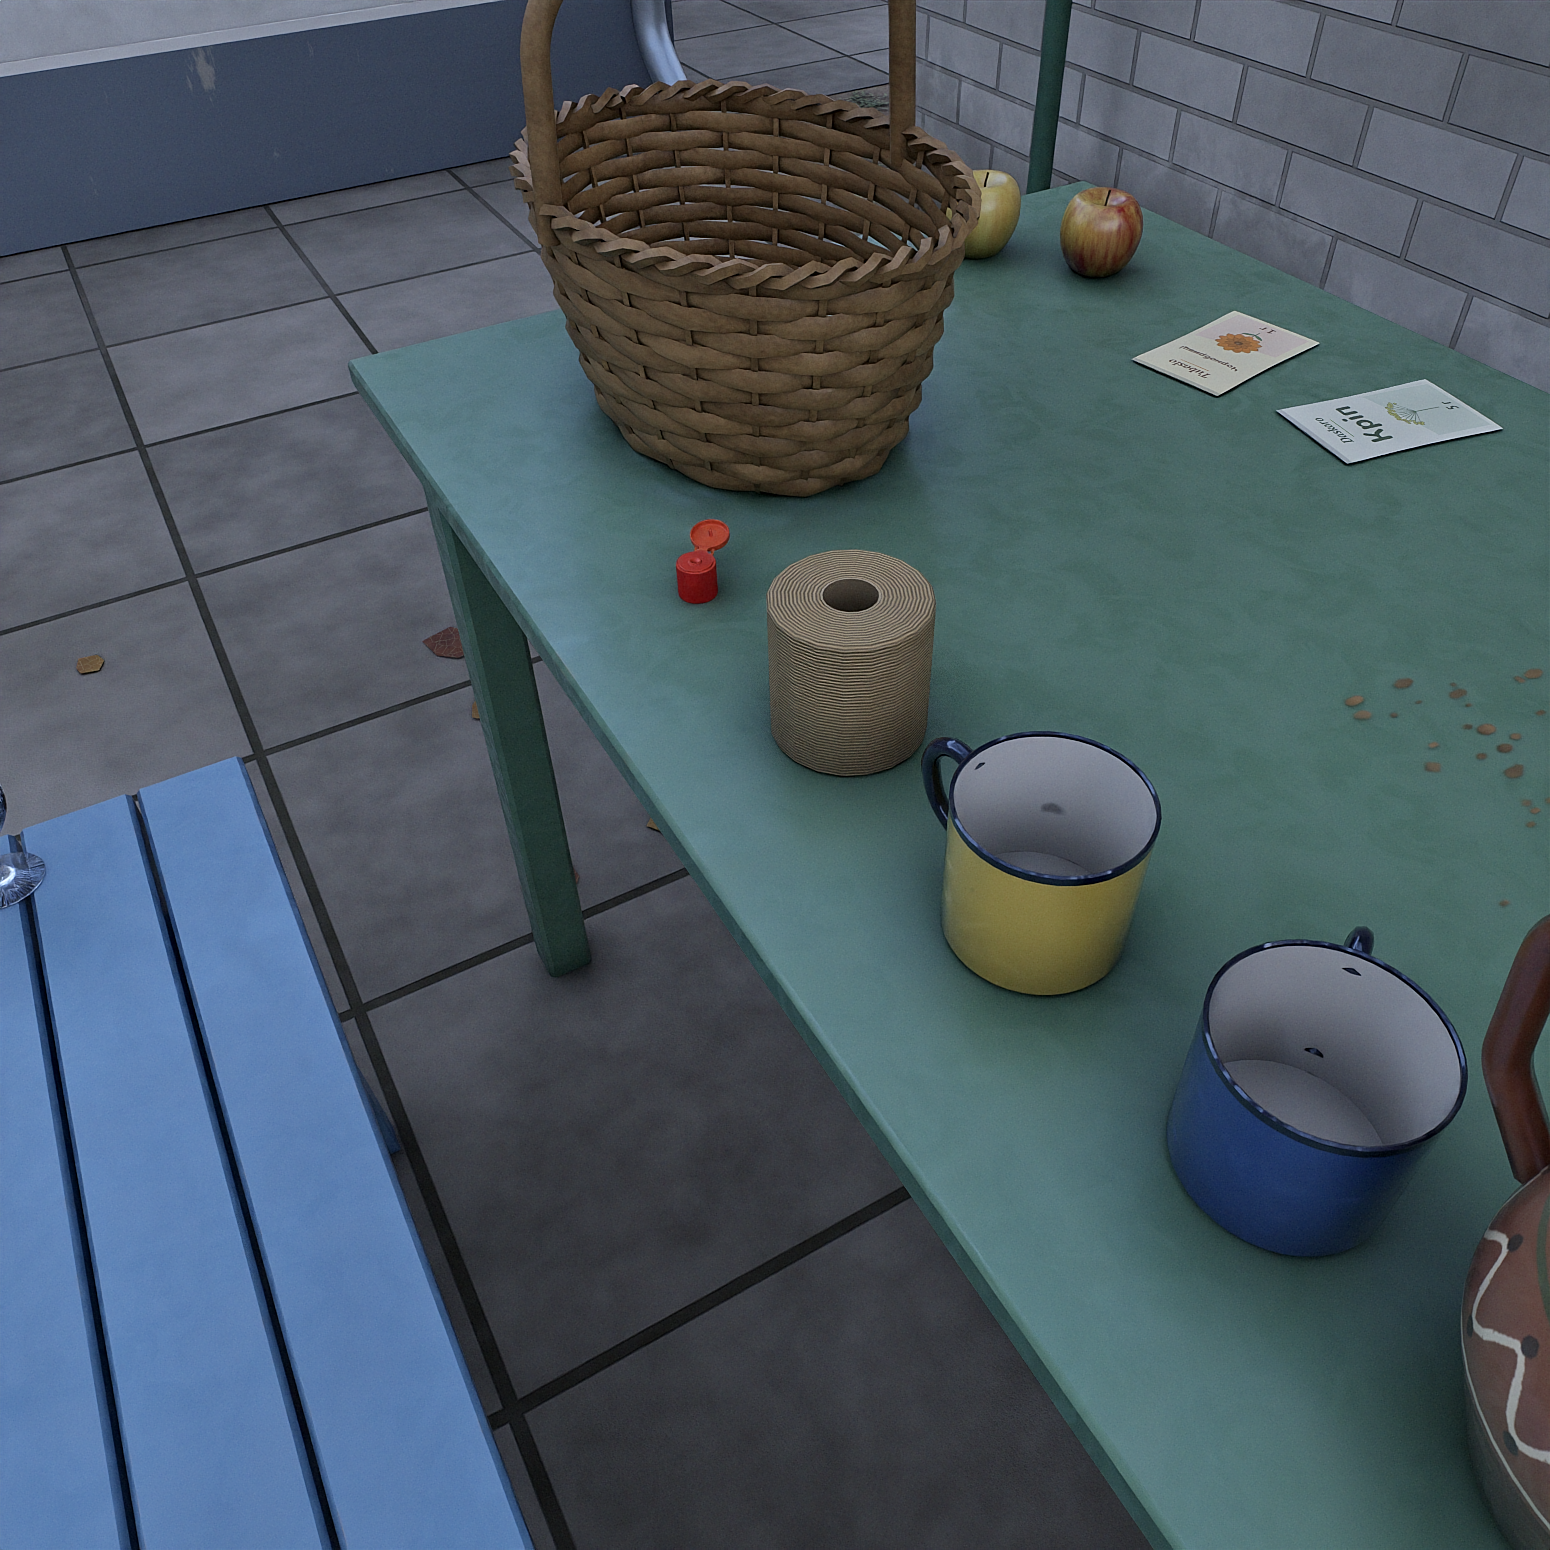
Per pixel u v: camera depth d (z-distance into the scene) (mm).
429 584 2066
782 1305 1196
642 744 673
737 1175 1293
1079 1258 464
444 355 1015
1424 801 630
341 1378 730
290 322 2809
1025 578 775
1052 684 701
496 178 3451
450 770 1742
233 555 2140
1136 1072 521
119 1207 810
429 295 2898
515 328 1049
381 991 1472
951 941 562
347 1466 696
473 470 884
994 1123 505
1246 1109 423
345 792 1715
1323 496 835
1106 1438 420
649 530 823
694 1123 1338
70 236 3176
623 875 1595
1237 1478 410
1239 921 577
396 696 1860
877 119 881
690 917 1543
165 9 3002
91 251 3137
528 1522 1067
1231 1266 461
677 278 715
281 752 1777
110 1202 813
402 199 3351
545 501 852
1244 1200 449
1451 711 678
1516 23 1686
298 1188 817
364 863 1620
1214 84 2143
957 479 860
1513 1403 341
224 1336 749
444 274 2984
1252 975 477
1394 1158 411
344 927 1543
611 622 752
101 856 1035
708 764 661
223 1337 749
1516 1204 372
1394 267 1969
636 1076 1381
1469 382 944
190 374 2635
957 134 2782
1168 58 2208
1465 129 1796
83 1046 900
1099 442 892
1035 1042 532
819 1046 541
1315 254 2086
